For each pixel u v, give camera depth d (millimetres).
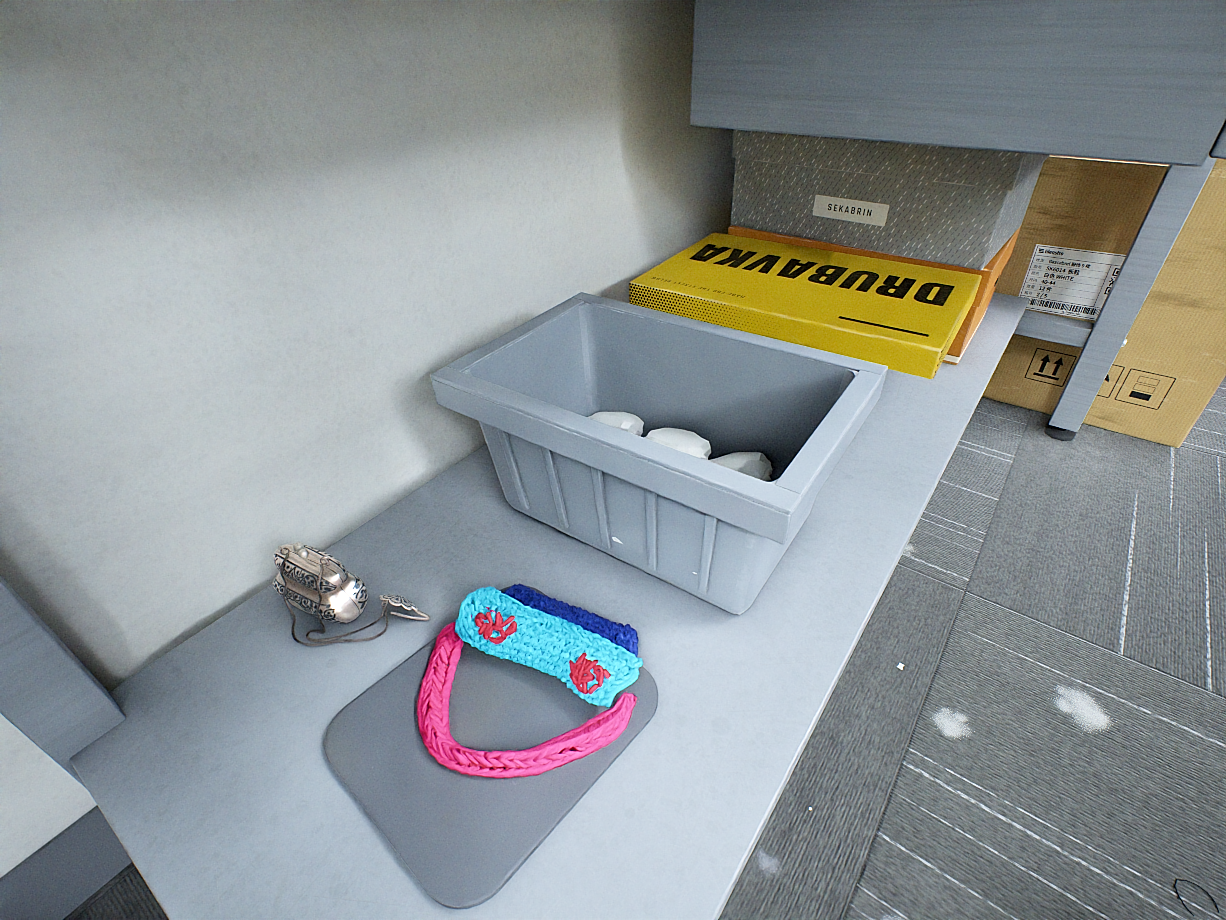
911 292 654
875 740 595
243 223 433
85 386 392
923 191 694
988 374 756
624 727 394
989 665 657
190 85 383
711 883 331
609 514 482
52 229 354
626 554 502
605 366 619
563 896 328
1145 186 825
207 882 338
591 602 488
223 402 463
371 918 322
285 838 355
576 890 330
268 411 494
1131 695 625
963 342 757
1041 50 458
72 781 468
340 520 587
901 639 687
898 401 713
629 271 833
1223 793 547
